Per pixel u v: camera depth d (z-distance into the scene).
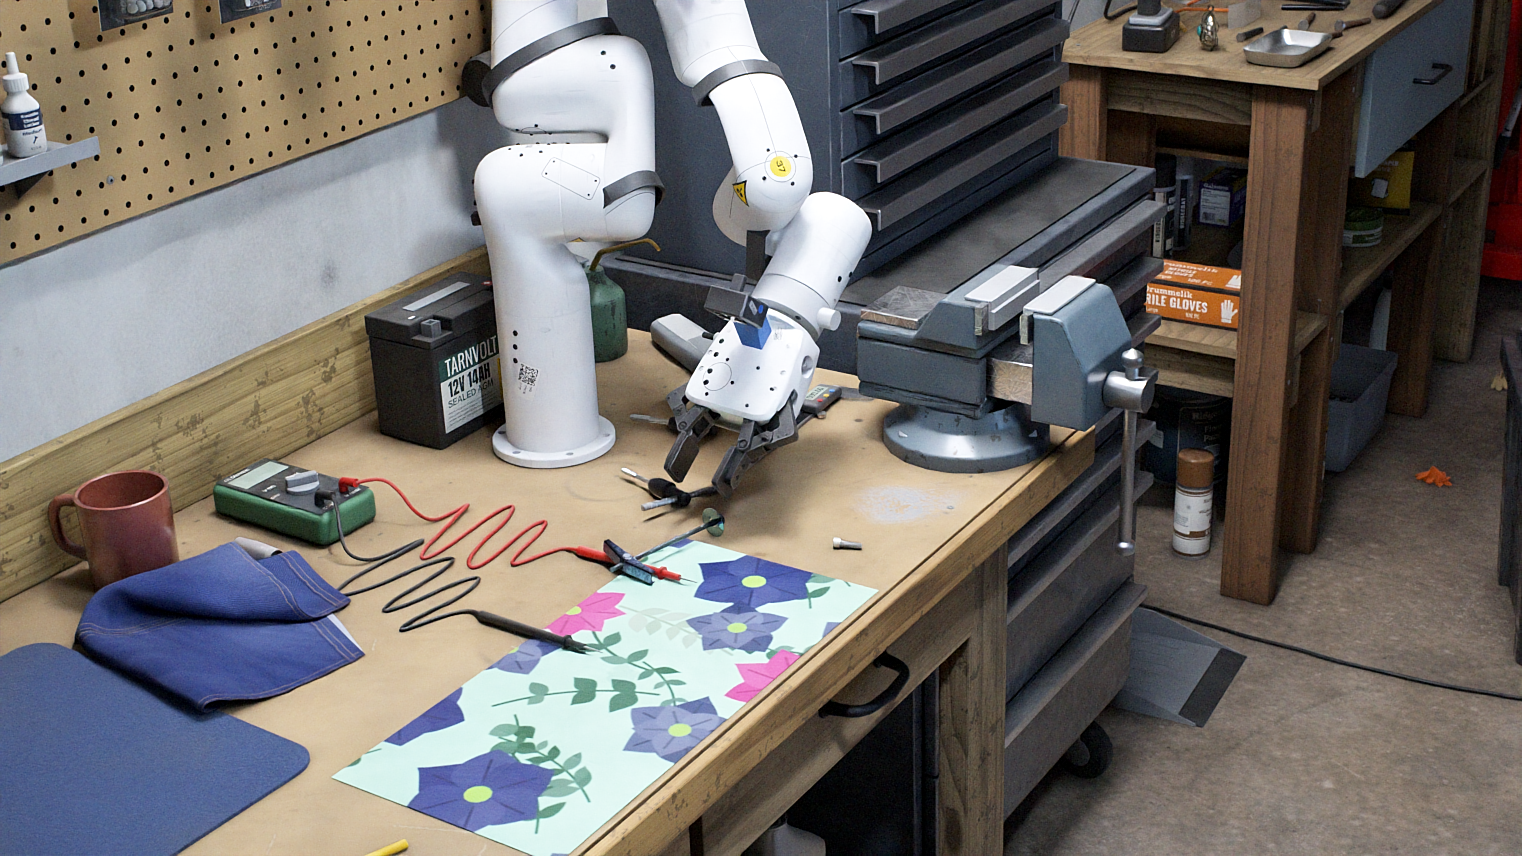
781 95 1.870
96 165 1.787
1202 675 3.307
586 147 1.936
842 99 2.229
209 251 1.948
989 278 1.981
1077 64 3.335
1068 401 1.899
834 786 2.541
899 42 2.296
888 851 2.530
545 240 1.946
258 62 1.925
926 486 1.947
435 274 2.205
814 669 1.645
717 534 1.861
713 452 2.037
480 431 2.106
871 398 2.139
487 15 2.190
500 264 1.954
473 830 1.453
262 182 1.989
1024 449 1.978
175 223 1.905
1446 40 3.730
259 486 1.921
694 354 2.206
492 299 2.084
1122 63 3.258
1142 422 2.803
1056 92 2.705
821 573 1.793
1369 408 4.041
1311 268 3.476
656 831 1.481
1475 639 3.389
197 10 1.850
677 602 1.752
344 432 2.116
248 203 1.979
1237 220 3.951
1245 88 3.231
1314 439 3.590
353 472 2.024
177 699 1.629
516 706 1.605
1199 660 3.351
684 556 1.830
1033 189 2.633
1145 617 3.431
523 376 1.994
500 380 2.121
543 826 1.455
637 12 2.305
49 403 1.822
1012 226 2.499
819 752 1.817
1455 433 4.141
